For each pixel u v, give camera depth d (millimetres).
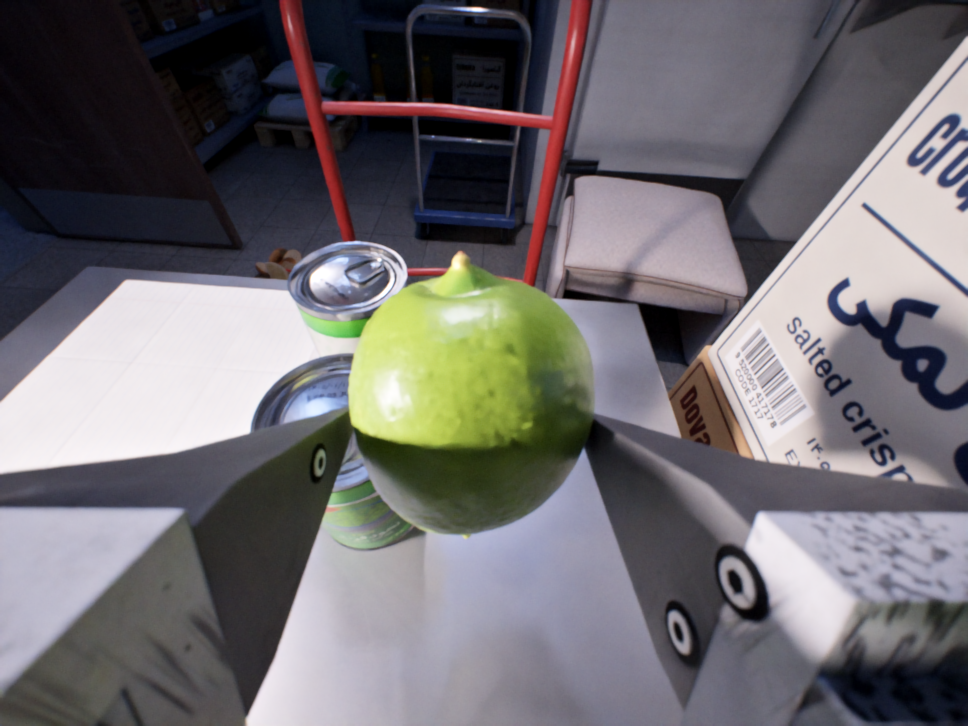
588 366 82
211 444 64
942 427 183
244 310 363
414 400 68
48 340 330
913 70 1471
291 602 66
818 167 1767
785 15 1325
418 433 69
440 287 86
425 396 68
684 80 1487
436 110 529
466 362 69
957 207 184
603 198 1371
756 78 1469
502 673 199
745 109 1551
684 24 1359
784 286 286
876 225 221
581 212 1354
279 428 76
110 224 1746
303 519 70
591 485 267
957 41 1398
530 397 71
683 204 1355
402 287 227
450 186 1964
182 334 341
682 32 1376
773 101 1524
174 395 300
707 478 54
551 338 75
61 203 1675
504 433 72
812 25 1341
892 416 205
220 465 54
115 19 1162
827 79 1508
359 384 77
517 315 74
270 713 186
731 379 338
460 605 218
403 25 2312
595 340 357
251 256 1793
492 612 216
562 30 1438
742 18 1338
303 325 354
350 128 2771
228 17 2259
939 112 194
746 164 1717
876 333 216
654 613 64
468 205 1848
